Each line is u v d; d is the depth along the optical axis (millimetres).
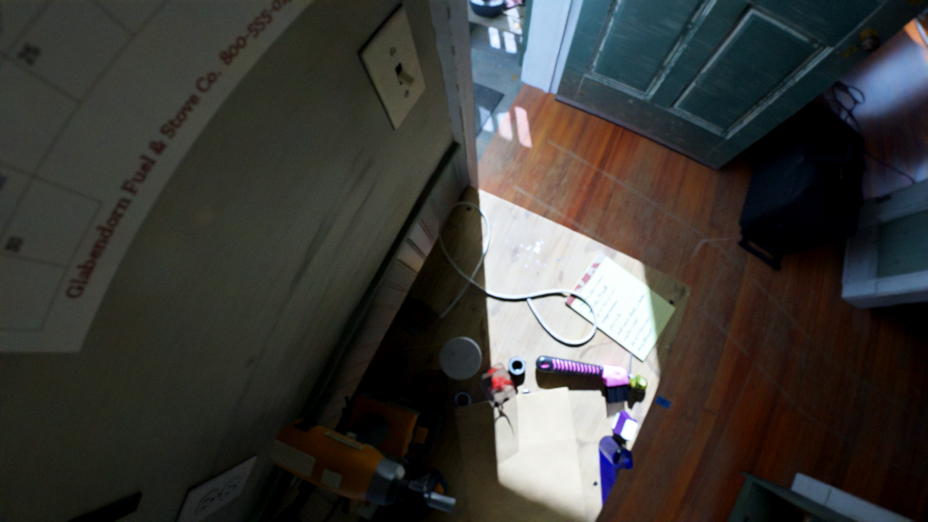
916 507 960
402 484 314
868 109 1615
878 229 1218
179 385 204
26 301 89
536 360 536
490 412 527
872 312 1282
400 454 452
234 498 338
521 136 1627
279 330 311
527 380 546
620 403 527
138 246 143
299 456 300
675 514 1135
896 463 1054
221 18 124
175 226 162
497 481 500
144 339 164
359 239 395
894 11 514
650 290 571
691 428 1230
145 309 160
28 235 84
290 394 389
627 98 1417
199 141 155
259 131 191
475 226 623
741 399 1243
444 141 510
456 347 484
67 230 99
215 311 218
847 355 1241
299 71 197
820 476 1103
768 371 1264
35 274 90
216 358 236
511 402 531
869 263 1212
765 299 1351
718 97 1149
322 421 543
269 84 180
